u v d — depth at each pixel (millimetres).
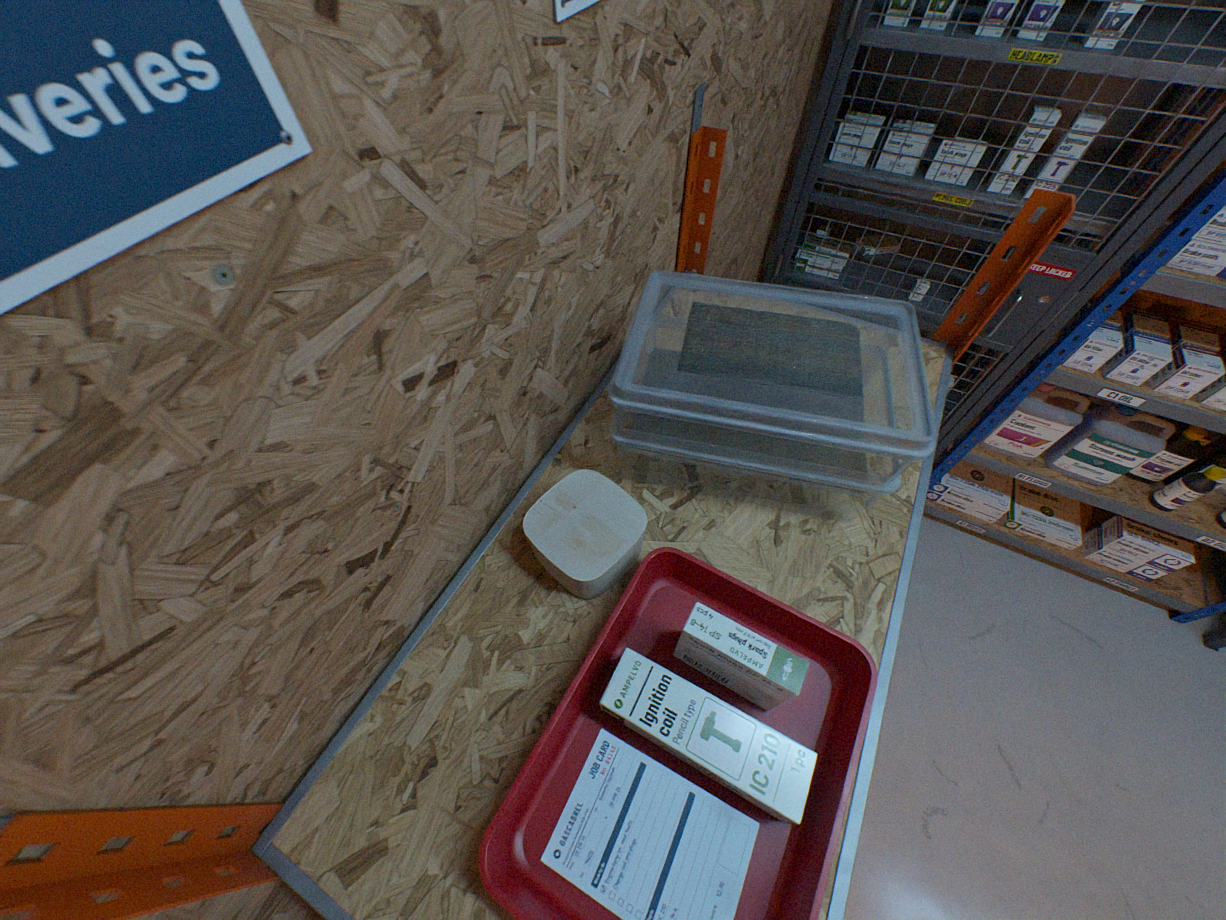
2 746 220
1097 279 1172
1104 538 1794
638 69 473
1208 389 1287
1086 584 1908
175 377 224
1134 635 1793
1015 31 1035
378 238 290
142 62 173
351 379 313
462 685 463
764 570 522
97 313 191
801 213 1391
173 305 212
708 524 555
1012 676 1724
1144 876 1409
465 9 282
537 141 383
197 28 183
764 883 372
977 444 1740
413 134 284
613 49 424
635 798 404
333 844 396
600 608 503
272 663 348
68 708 239
